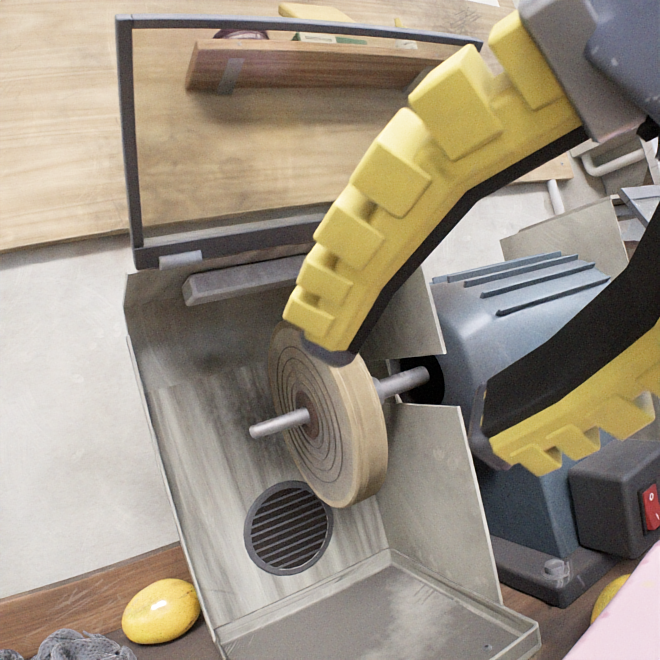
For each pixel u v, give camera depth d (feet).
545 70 0.194
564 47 0.182
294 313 0.337
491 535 1.461
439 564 1.315
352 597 1.415
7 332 1.552
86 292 1.684
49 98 1.633
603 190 3.112
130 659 1.154
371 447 0.967
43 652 1.200
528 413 0.328
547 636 1.013
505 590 1.254
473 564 1.168
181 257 0.849
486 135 0.221
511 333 1.165
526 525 1.312
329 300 0.319
